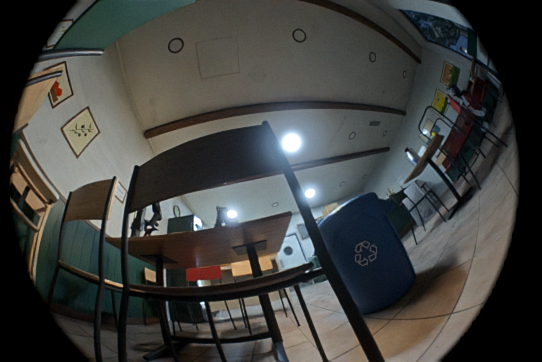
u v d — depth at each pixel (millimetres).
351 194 6178
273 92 2246
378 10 944
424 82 1950
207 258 898
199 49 1427
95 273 476
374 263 549
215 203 3975
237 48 1573
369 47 1700
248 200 4268
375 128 3479
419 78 2064
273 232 781
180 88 1758
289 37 1571
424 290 236
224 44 1481
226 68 1767
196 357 301
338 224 781
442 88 1388
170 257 773
